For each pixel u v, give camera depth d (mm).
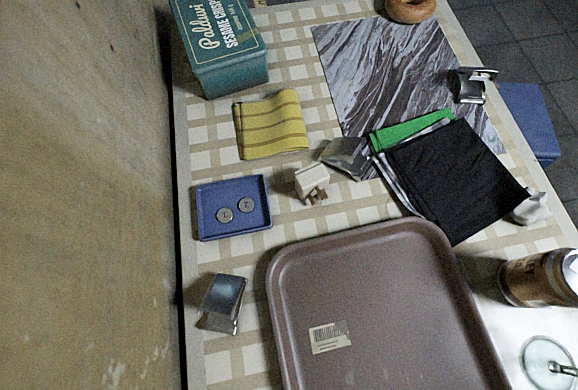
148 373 310
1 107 196
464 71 513
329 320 393
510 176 443
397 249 429
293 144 480
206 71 468
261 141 492
